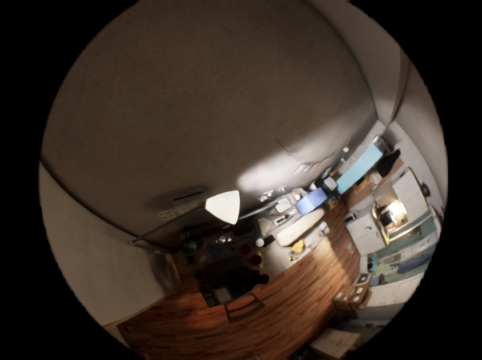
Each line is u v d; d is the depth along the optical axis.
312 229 1.218
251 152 0.567
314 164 1.172
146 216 0.567
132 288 0.312
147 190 0.431
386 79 0.165
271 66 0.262
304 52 0.229
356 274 1.369
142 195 0.435
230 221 0.556
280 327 0.825
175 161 0.404
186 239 0.655
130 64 0.105
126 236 0.537
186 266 1.287
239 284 0.761
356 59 0.237
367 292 0.684
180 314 0.787
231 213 0.533
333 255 1.686
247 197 1.005
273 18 0.121
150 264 0.683
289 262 0.957
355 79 0.367
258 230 1.124
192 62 0.184
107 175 0.259
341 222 2.202
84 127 0.110
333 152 1.205
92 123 0.126
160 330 0.466
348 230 2.036
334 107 0.532
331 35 0.152
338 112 0.589
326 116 0.576
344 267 1.510
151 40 0.089
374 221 1.405
